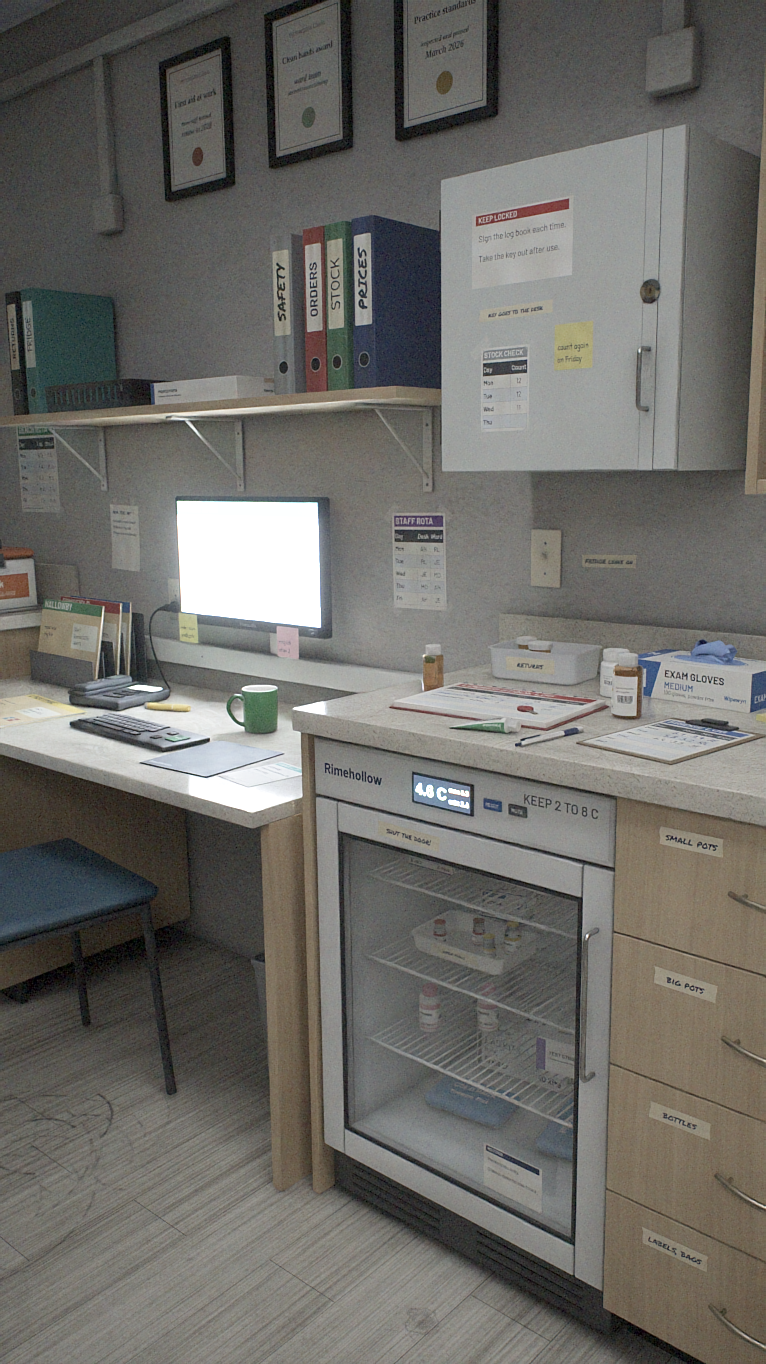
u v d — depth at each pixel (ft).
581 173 5.741
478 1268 6.087
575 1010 5.305
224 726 8.305
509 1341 5.575
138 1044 8.523
